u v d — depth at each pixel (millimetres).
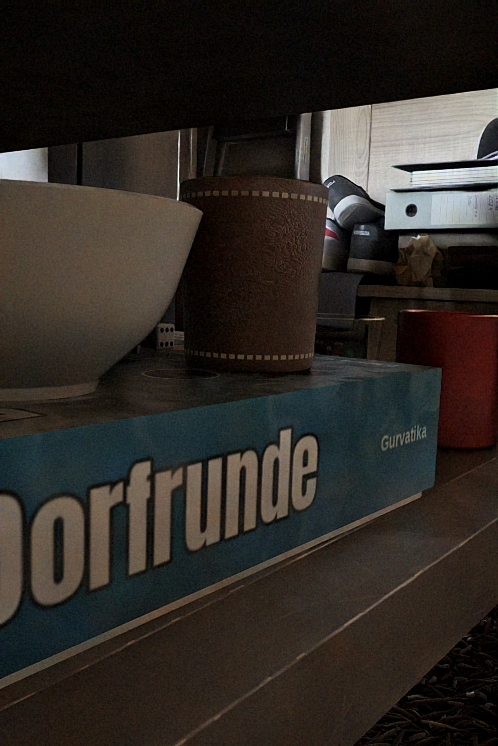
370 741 386
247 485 274
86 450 212
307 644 235
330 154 2029
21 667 203
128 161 1987
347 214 1663
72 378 254
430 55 501
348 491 332
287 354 350
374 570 298
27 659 204
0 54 532
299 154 1995
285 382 316
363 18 436
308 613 257
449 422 518
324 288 1676
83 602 218
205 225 341
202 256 345
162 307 263
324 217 358
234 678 214
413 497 396
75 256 219
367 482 345
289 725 226
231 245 337
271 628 245
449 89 585
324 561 306
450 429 518
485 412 520
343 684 252
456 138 1815
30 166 2874
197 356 356
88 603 219
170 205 237
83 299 226
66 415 225
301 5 418
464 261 1513
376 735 392
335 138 2015
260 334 343
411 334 528
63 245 215
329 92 606
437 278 1649
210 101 651
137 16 445
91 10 437
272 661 224
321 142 2075
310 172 2105
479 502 398
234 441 265
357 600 269
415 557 314
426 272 1569
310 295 355
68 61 543
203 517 256
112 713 194
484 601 368
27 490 198
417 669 305
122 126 772
